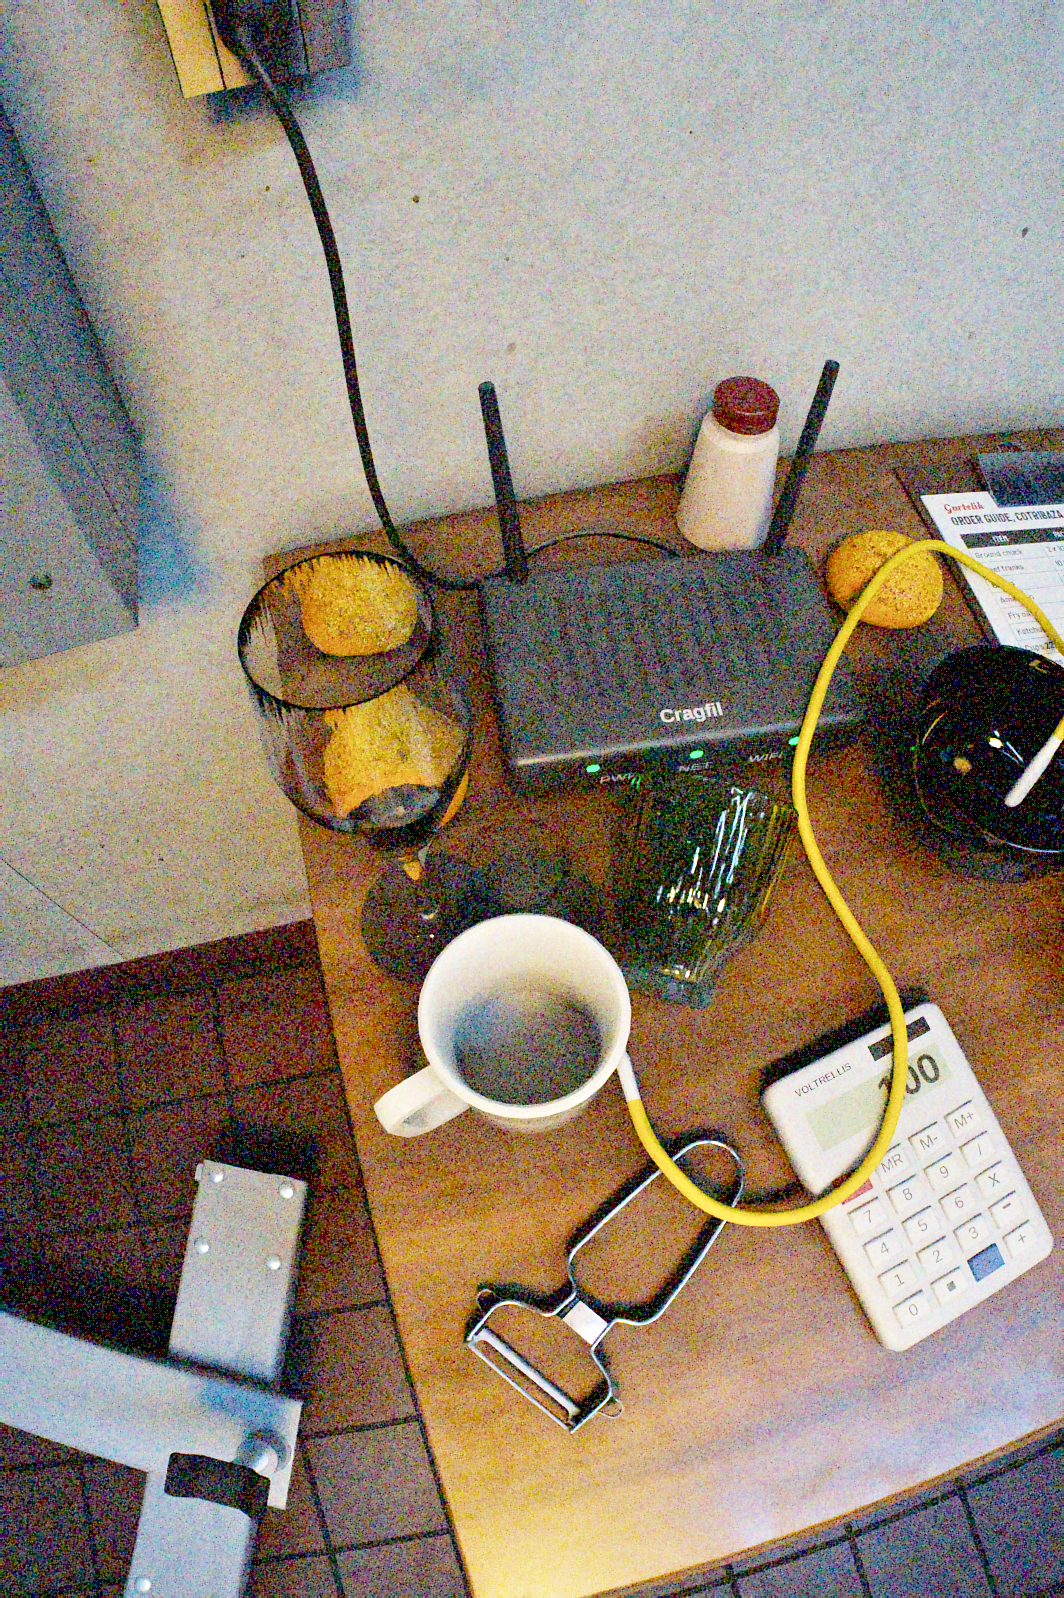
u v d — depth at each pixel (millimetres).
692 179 416
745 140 398
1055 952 447
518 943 381
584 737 468
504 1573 318
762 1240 389
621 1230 393
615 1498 335
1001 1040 427
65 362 354
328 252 296
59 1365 805
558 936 368
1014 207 455
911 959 449
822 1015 437
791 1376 358
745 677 484
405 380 495
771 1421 348
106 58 292
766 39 348
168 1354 861
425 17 313
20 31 275
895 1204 377
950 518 584
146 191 350
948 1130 392
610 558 572
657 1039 435
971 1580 829
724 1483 336
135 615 414
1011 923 456
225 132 337
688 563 521
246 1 239
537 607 507
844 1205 379
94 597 388
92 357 399
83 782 752
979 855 406
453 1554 872
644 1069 428
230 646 657
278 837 930
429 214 405
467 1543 325
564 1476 340
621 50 344
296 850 965
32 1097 1137
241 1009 1200
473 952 372
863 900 465
